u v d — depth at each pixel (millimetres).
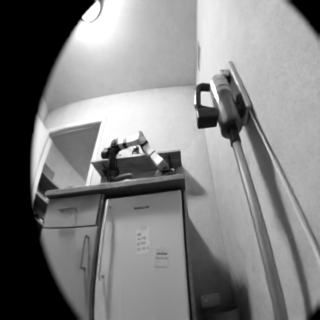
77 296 595
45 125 1924
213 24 998
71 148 2790
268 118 476
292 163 381
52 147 2552
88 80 1950
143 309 612
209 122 587
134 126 1860
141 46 1787
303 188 345
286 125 391
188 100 2096
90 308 590
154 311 611
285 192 419
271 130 466
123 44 1728
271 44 408
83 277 639
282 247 444
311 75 284
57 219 761
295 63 326
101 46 1684
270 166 490
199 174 1549
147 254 721
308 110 308
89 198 828
